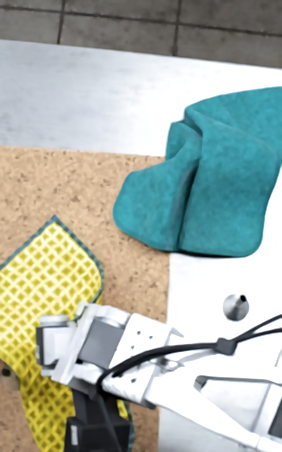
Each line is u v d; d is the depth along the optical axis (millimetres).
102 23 1872
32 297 923
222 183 925
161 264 935
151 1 1881
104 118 965
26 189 948
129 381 690
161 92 970
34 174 951
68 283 929
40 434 889
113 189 948
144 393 687
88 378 706
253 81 972
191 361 690
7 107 967
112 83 972
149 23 1872
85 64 975
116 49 1863
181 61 976
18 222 942
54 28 1870
